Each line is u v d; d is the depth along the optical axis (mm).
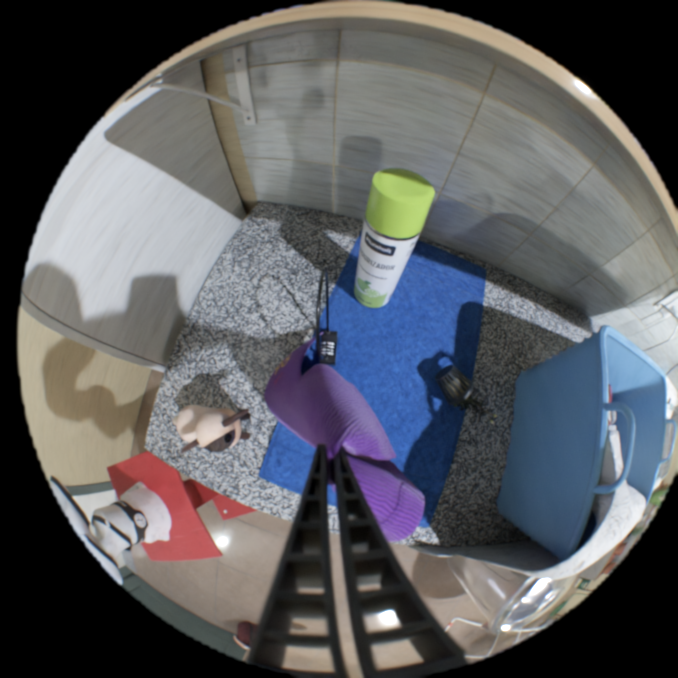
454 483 323
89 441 590
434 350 383
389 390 357
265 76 178
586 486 150
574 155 169
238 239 420
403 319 394
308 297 394
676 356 310
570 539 128
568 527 144
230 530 907
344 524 53
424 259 439
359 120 253
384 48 130
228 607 672
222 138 297
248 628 558
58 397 400
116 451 802
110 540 140
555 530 161
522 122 172
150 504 344
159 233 273
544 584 338
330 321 380
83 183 86
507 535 293
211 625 499
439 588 874
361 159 324
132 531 229
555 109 122
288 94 216
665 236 126
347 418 125
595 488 135
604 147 117
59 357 418
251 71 164
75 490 353
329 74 181
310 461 314
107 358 746
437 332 393
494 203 324
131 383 947
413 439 337
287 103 232
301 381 215
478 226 386
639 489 176
